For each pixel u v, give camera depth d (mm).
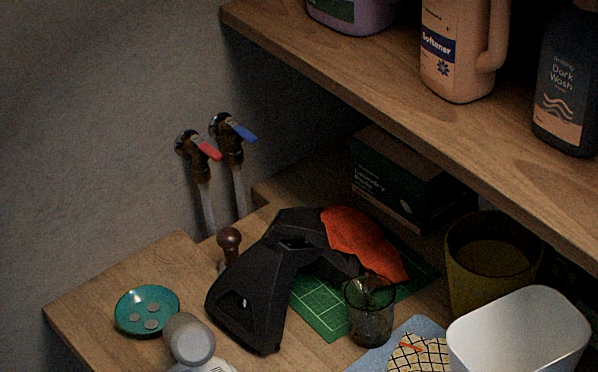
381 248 1621
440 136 1234
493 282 1390
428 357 1500
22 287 1551
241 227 1712
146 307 1593
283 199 1756
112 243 1632
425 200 1617
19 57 1278
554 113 1174
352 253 1587
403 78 1317
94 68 1379
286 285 1496
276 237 1522
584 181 1176
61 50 1319
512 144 1223
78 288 1631
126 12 1352
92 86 1397
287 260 1486
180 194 1671
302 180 1787
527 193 1163
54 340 1679
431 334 1545
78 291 1627
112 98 1438
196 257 1669
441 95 1277
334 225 1603
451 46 1204
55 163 1441
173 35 1439
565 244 1121
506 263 1472
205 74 1534
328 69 1335
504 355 1410
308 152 1830
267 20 1423
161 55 1448
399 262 1610
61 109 1385
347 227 1610
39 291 1583
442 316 1572
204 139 1626
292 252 1492
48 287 1592
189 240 1696
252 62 1586
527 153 1211
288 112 1723
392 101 1284
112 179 1542
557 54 1111
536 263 1401
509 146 1220
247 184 1772
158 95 1496
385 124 1280
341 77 1321
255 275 1490
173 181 1639
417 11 1430
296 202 1750
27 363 1666
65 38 1310
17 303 1565
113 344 1551
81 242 1581
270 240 1506
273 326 1495
